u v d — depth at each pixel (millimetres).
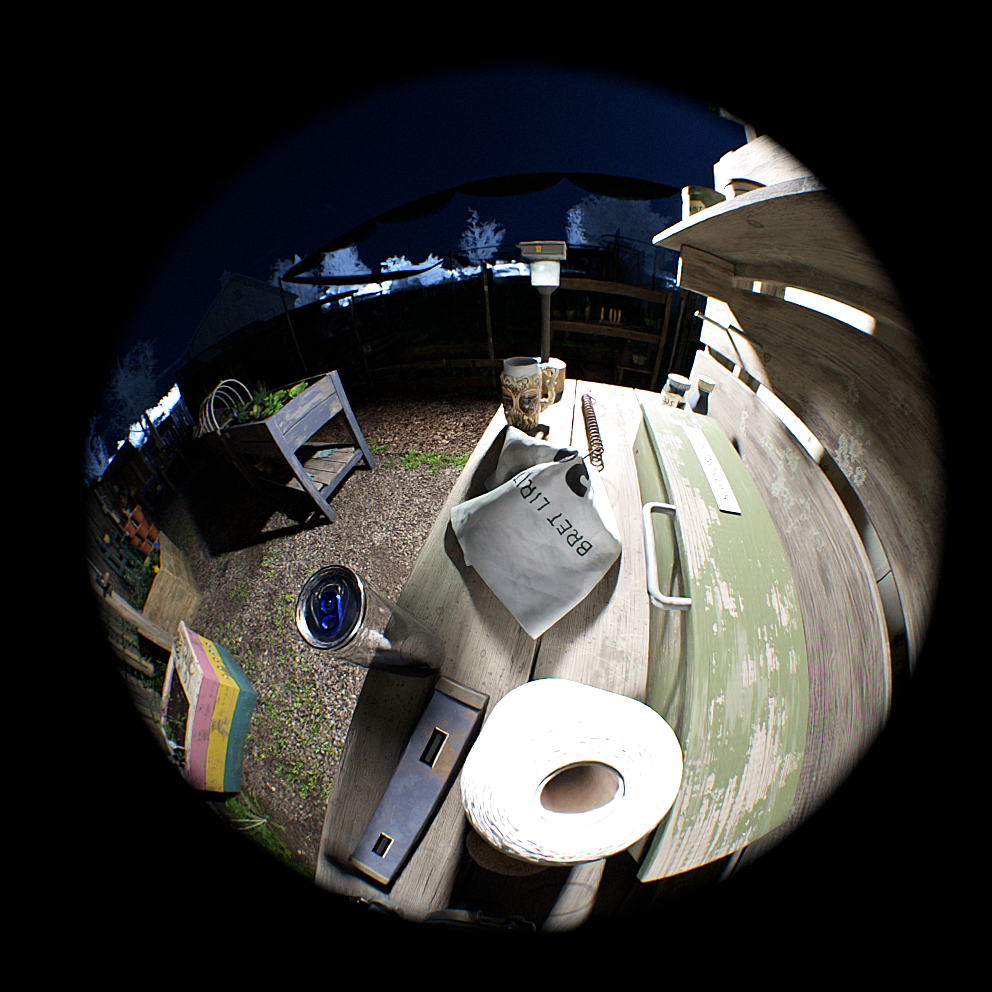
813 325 100
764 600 134
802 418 168
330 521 1352
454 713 162
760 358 240
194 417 2862
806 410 158
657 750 52
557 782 84
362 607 107
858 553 69
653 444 306
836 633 70
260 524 1351
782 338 172
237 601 863
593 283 1562
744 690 91
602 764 54
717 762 59
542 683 155
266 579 1029
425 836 65
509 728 71
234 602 860
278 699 557
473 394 2486
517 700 111
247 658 643
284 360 4504
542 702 81
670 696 135
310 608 105
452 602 262
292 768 308
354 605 110
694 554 179
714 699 95
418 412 2297
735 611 136
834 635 71
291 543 1233
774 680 84
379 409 2440
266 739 356
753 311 220
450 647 226
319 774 348
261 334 3504
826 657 69
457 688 177
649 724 63
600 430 491
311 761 386
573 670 208
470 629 241
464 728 152
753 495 219
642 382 2404
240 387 3461
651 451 328
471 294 10799
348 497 1514
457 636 235
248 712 398
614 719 67
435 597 266
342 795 79
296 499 1533
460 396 2454
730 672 105
